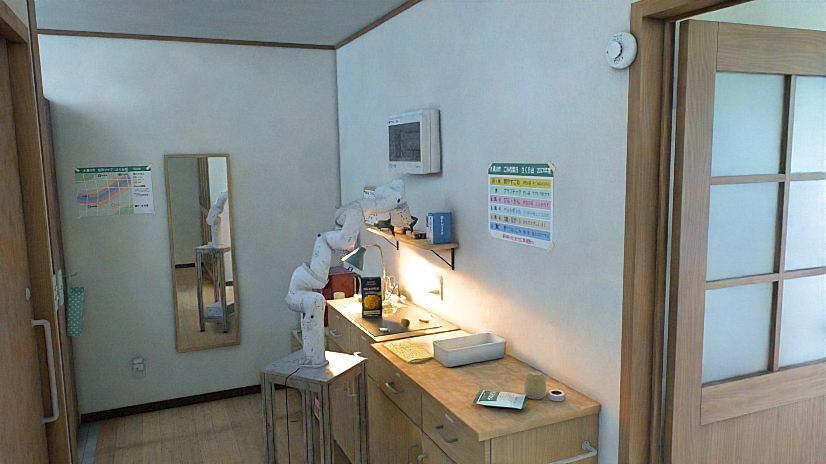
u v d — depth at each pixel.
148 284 4.079
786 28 1.890
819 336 2.145
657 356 1.876
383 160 3.692
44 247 2.020
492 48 2.471
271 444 2.545
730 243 1.927
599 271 1.970
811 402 2.161
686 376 1.898
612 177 1.885
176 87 4.014
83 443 3.719
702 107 1.797
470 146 2.694
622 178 1.845
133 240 4.011
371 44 3.745
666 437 1.929
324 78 4.412
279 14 3.410
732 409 1.995
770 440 2.101
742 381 1.998
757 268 1.987
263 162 4.300
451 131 2.850
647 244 1.832
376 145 3.786
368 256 4.073
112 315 4.009
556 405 1.996
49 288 2.039
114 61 3.849
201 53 4.054
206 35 3.952
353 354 3.106
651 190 1.814
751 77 1.880
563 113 2.083
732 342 1.982
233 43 4.117
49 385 2.072
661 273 1.844
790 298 2.064
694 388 1.918
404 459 2.479
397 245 3.560
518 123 2.337
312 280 2.515
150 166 4.001
